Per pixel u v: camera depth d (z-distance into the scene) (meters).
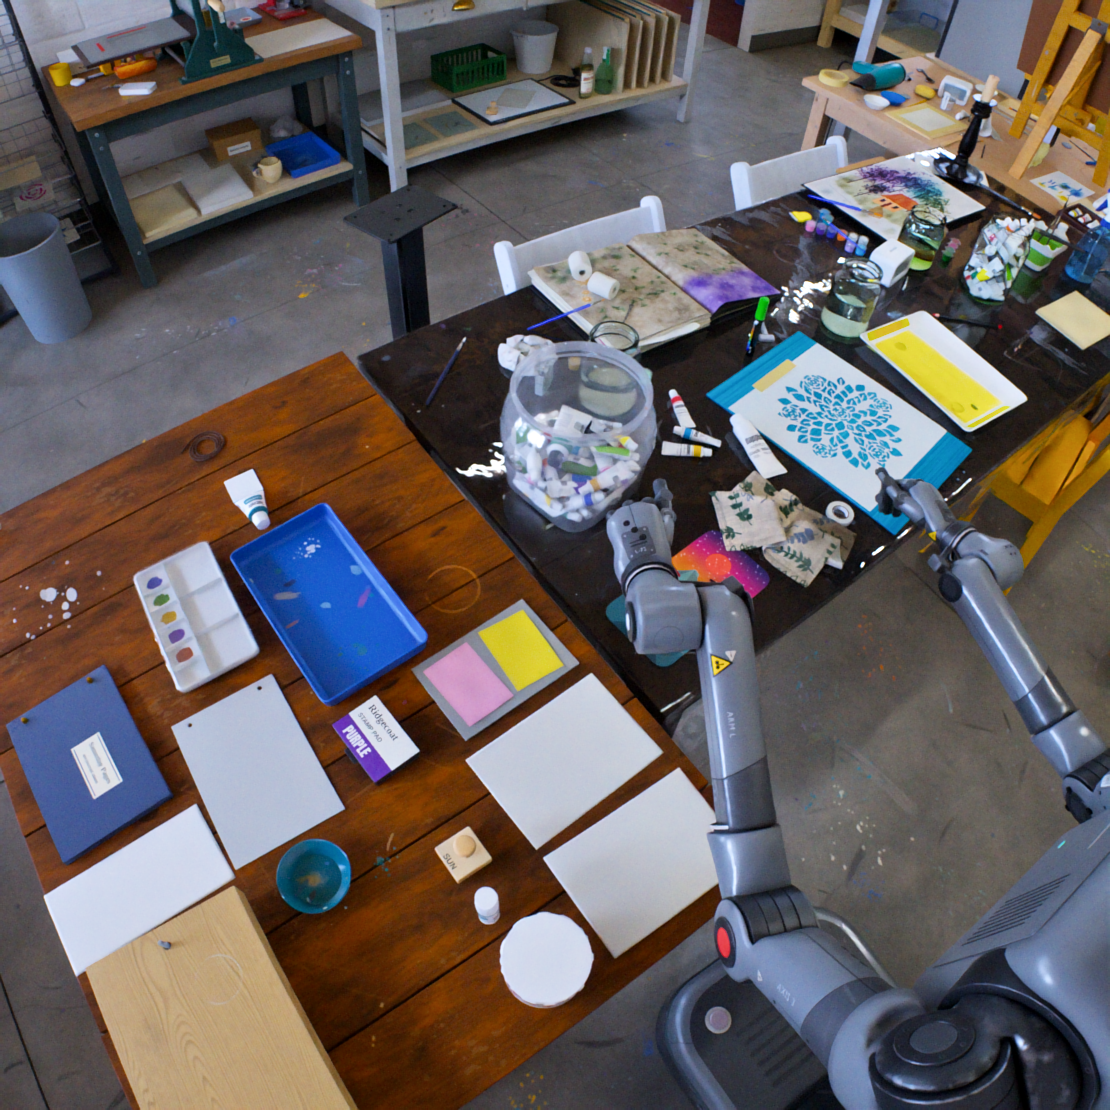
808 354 1.545
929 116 2.401
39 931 1.512
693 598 0.833
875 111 2.391
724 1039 1.278
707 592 0.845
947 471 1.384
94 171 2.804
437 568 1.177
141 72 2.374
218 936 0.813
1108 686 2.008
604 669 1.096
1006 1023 0.460
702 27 3.367
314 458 1.289
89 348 2.594
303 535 1.193
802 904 0.734
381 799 0.972
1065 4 1.905
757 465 1.351
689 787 0.996
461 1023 0.824
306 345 2.623
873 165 2.052
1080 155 2.383
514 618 1.130
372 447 1.308
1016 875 1.700
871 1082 0.475
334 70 2.655
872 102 2.425
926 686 1.990
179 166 2.974
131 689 1.032
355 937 0.872
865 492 1.340
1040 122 2.086
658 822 0.968
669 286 1.589
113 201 2.476
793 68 4.380
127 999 0.762
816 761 1.861
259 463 1.278
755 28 4.356
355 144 2.922
